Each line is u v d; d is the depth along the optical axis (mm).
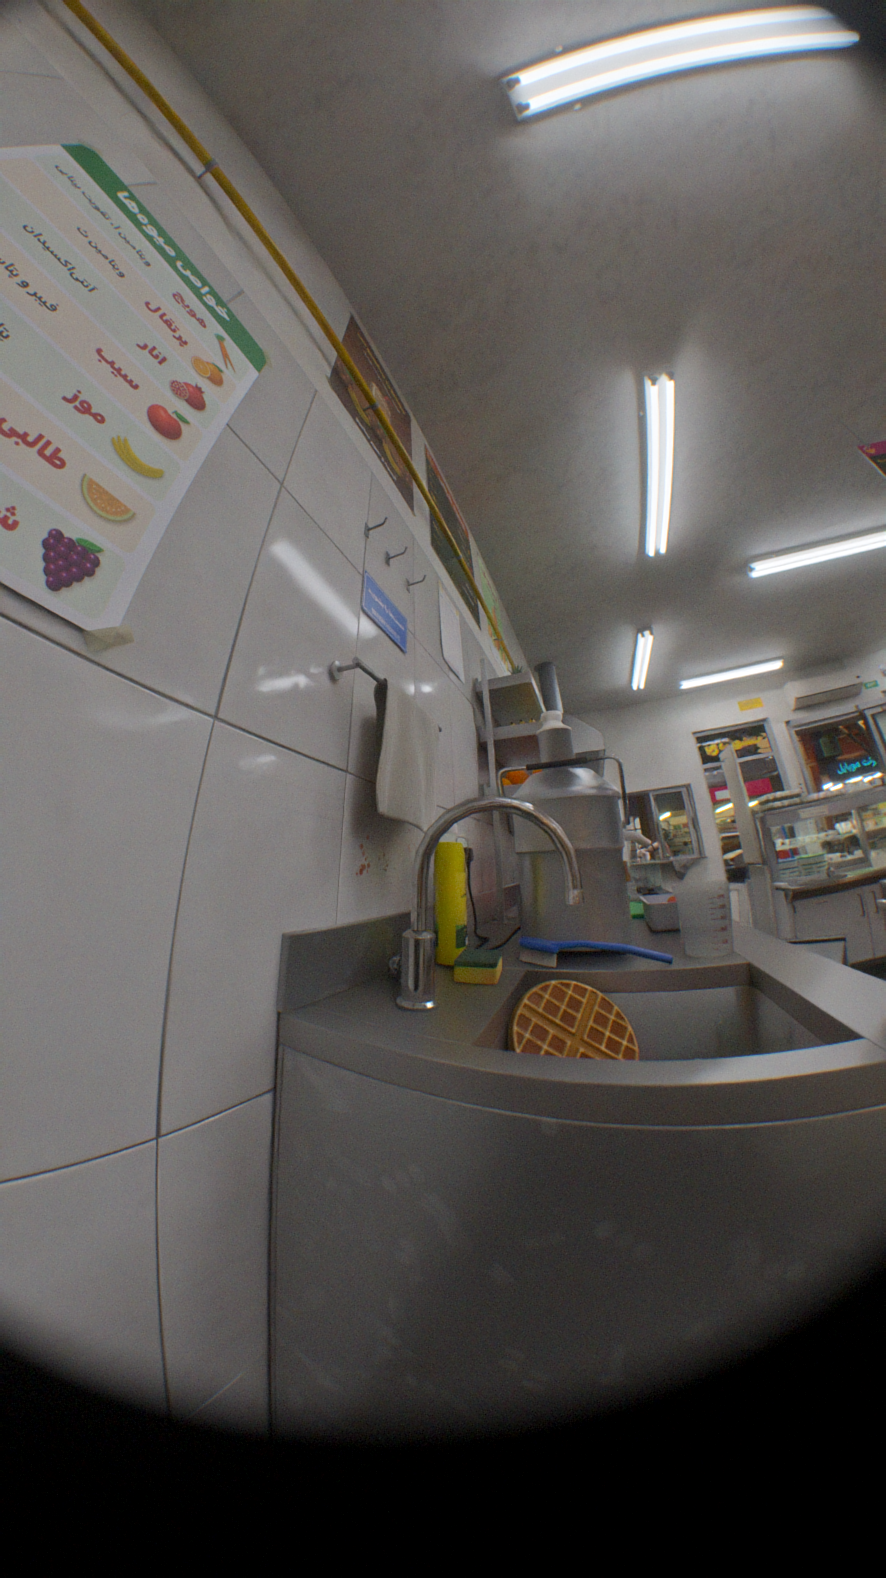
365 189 840
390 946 545
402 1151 220
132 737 298
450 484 1936
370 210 900
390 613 840
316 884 455
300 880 433
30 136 183
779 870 1938
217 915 323
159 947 265
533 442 1677
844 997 191
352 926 479
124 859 264
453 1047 277
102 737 274
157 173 384
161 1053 229
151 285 367
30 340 235
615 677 3791
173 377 393
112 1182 143
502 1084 223
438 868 642
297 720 498
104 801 263
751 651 3173
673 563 2285
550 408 1515
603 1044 340
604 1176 151
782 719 3363
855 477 1417
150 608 338
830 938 893
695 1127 144
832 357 969
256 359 562
